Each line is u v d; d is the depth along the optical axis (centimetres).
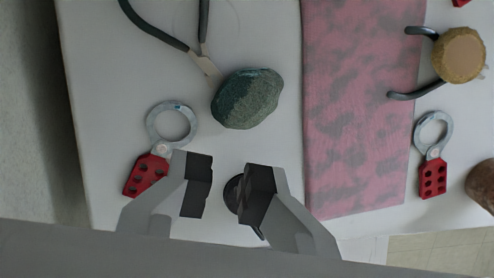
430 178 47.8
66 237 8.0
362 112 42.7
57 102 46.3
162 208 10.8
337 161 44.8
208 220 45.4
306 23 37.1
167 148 39.6
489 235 193.3
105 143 38.9
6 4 33.2
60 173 46.6
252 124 37.2
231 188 42.4
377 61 40.4
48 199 42.1
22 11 36.5
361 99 42.0
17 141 34.6
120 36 34.8
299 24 37.4
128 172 40.7
